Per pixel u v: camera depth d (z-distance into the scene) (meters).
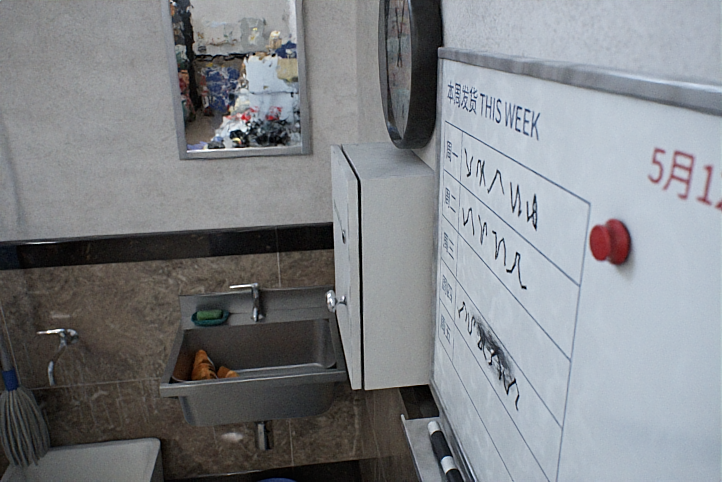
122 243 1.674
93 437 1.885
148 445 1.883
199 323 1.712
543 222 0.456
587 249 0.391
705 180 0.277
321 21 1.575
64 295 1.713
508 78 0.508
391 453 1.289
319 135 1.677
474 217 0.625
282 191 1.718
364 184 0.808
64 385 1.810
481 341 0.627
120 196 1.659
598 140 0.369
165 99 1.588
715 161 0.270
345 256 0.889
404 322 0.890
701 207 0.281
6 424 1.651
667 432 0.318
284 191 1.718
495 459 0.605
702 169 0.279
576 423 0.422
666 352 0.314
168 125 1.611
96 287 1.718
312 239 1.749
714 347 0.278
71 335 1.747
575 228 0.406
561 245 0.428
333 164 1.004
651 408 0.331
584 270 0.397
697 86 0.273
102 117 1.581
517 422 0.537
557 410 0.452
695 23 0.300
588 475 0.409
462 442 0.726
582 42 0.412
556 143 0.426
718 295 0.273
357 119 1.675
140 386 1.846
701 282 0.284
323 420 1.983
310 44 1.591
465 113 0.633
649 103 0.316
